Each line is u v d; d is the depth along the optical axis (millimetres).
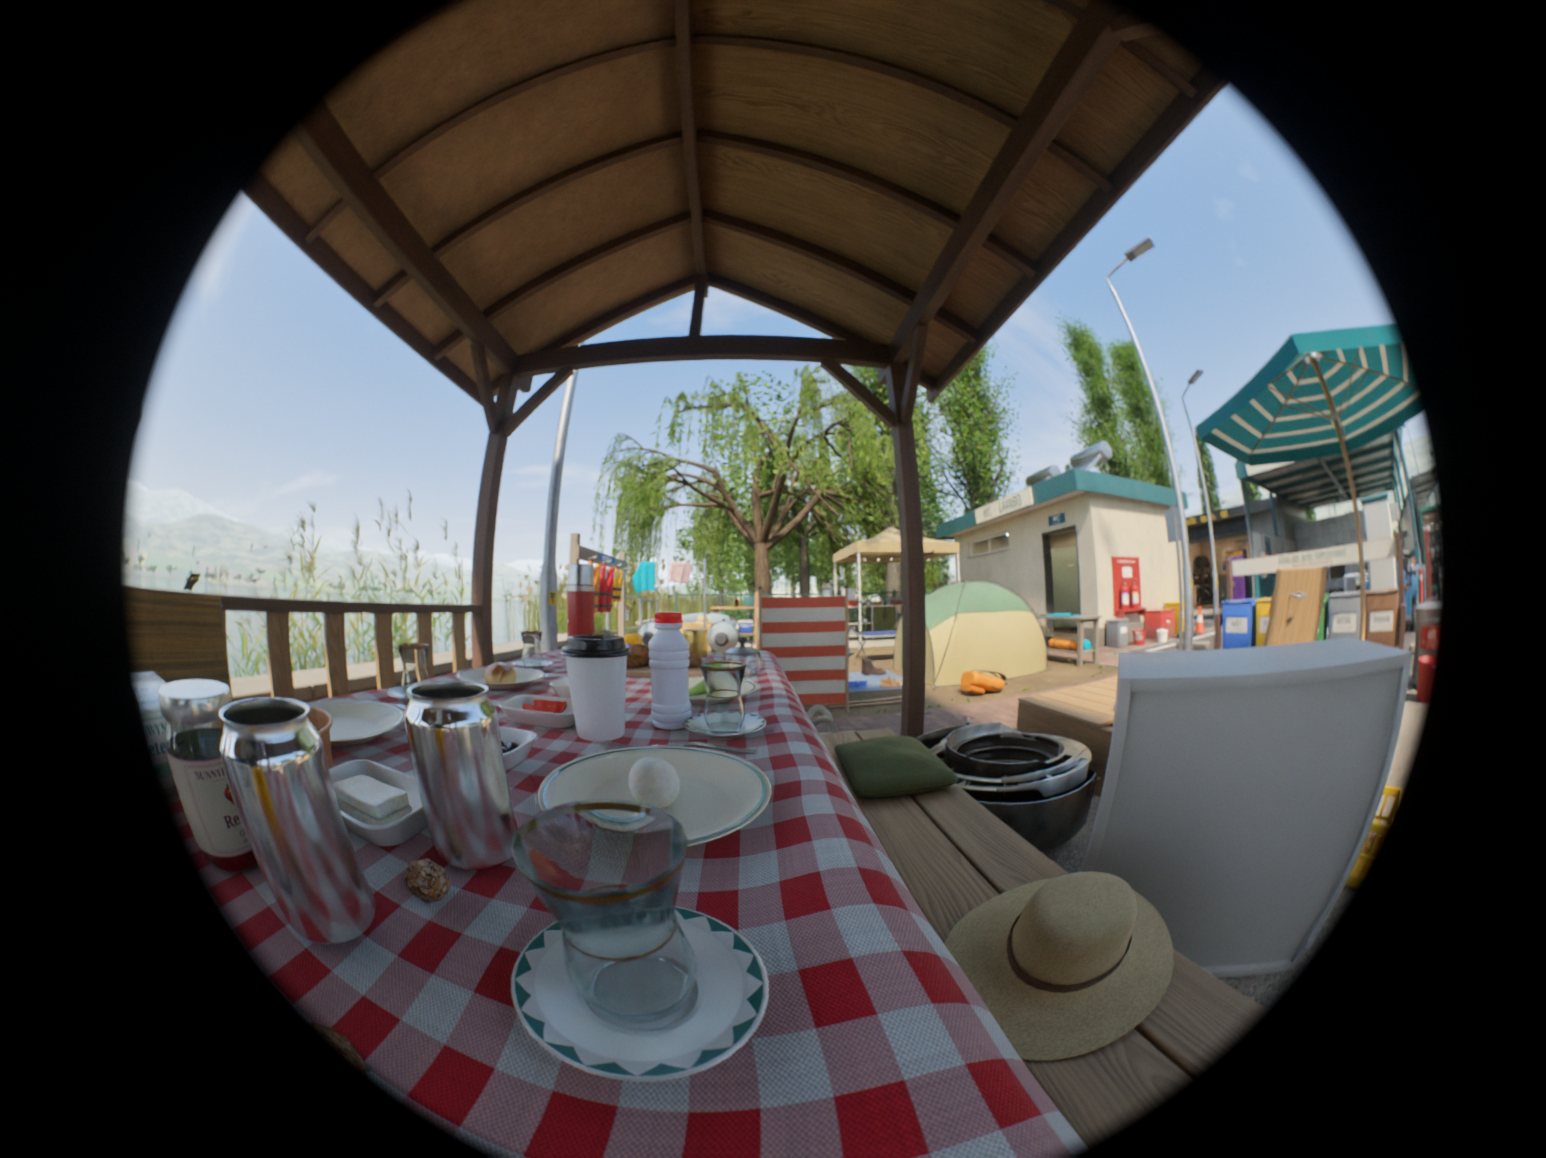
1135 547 5341
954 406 11008
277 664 458
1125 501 5401
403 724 351
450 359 1503
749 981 104
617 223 1390
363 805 138
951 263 1171
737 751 428
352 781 155
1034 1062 110
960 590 4258
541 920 132
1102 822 517
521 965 85
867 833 259
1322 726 189
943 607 4163
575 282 1616
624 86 656
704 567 4638
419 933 82
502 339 1579
